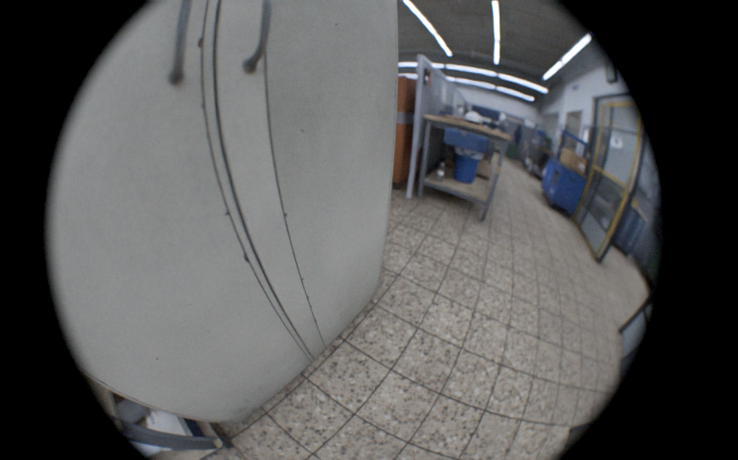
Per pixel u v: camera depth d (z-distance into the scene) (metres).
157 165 0.116
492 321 0.766
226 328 0.258
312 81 0.227
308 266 0.397
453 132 1.284
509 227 1.487
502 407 0.377
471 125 1.205
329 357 0.697
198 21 0.058
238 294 0.266
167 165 0.126
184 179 0.150
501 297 0.881
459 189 1.638
